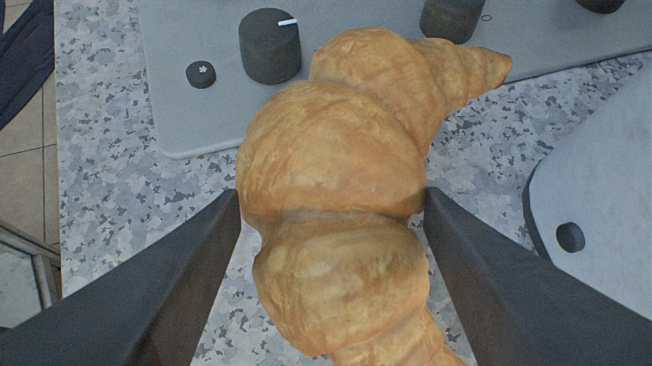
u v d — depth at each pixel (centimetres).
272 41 22.3
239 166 12.7
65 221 21.1
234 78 24.6
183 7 27.0
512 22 27.5
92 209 21.4
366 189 11.2
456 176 23.0
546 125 24.7
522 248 8.7
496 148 23.9
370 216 11.7
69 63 25.5
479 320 8.0
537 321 6.4
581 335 6.0
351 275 10.6
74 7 27.5
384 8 27.6
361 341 10.8
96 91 24.6
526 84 26.0
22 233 93.2
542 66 25.9
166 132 22.9
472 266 8.5
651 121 13.3
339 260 10.7
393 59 12.7
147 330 6.5
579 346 5.8
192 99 23.9
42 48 141.0
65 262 20.2
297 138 11.4
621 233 15.2
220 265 10.6
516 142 24.1
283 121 11.8
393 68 12.6
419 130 13.0
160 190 22.0
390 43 12.8
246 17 23.0
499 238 9.1
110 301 7.0
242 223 21.4
